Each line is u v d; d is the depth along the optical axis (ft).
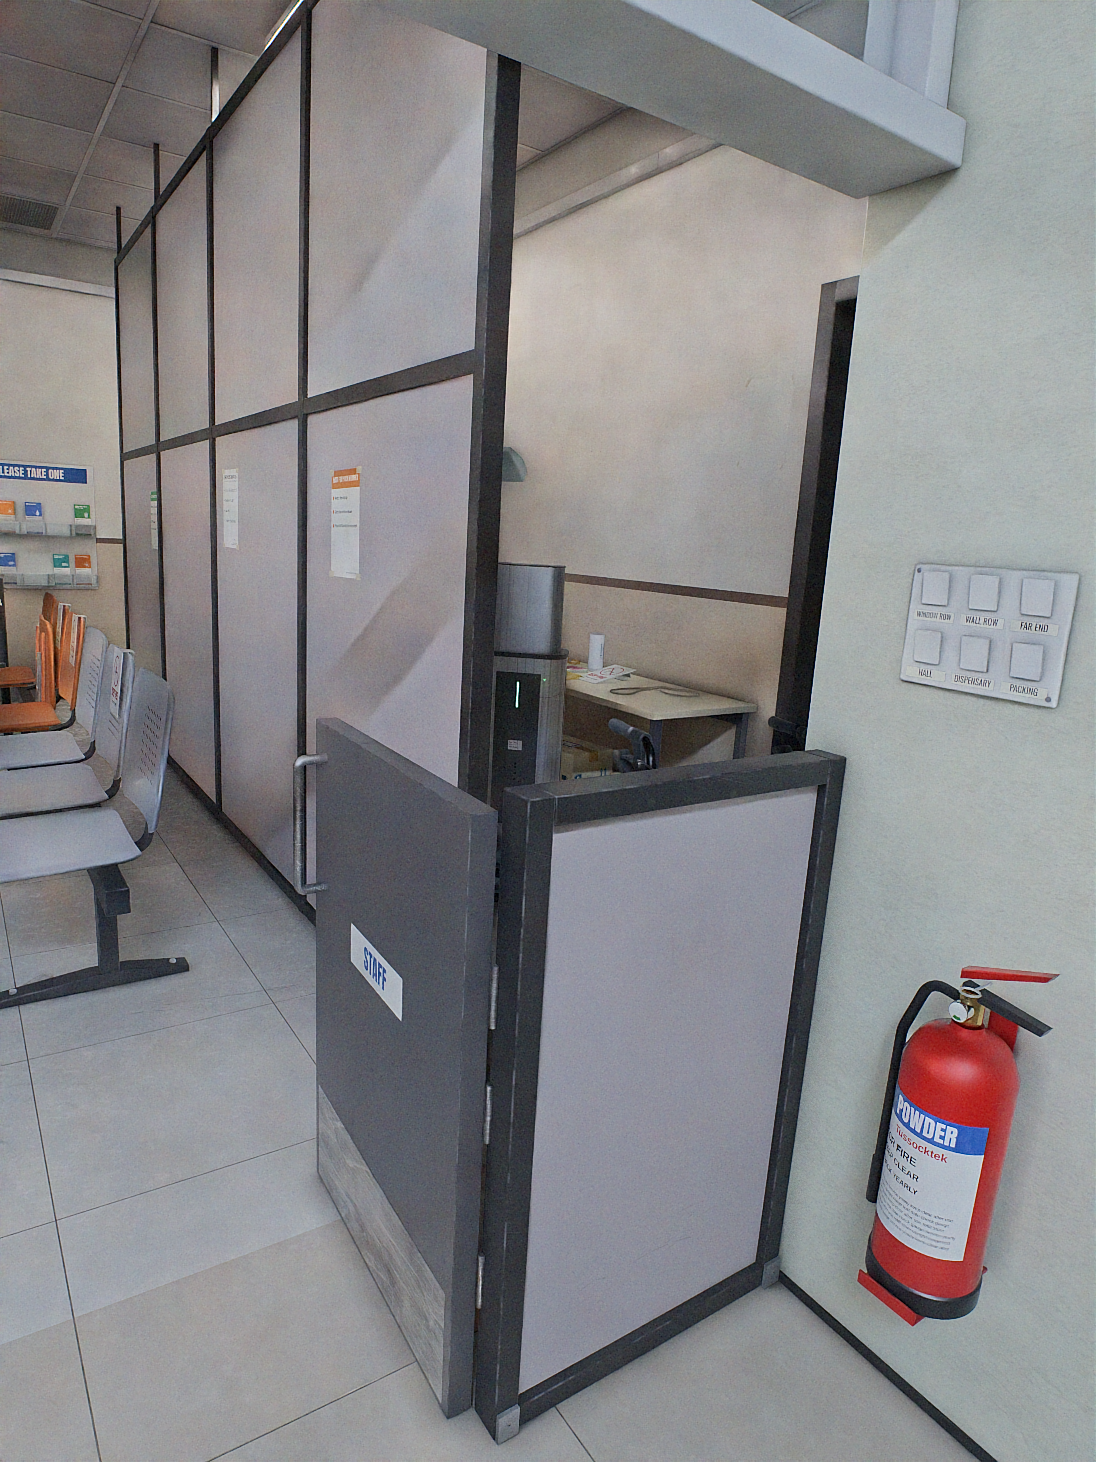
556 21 2.951
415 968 4.215
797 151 3.818
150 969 8.307
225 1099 6.649
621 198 12.143
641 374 12.072
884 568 4.352
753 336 10.396
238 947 9.069
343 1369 4.531
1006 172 3.708
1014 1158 3.994
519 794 3.592
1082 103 3.437
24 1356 4.471
